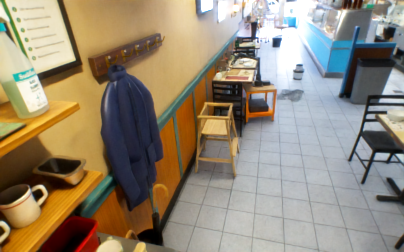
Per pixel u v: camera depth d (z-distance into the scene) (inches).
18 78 23.51
